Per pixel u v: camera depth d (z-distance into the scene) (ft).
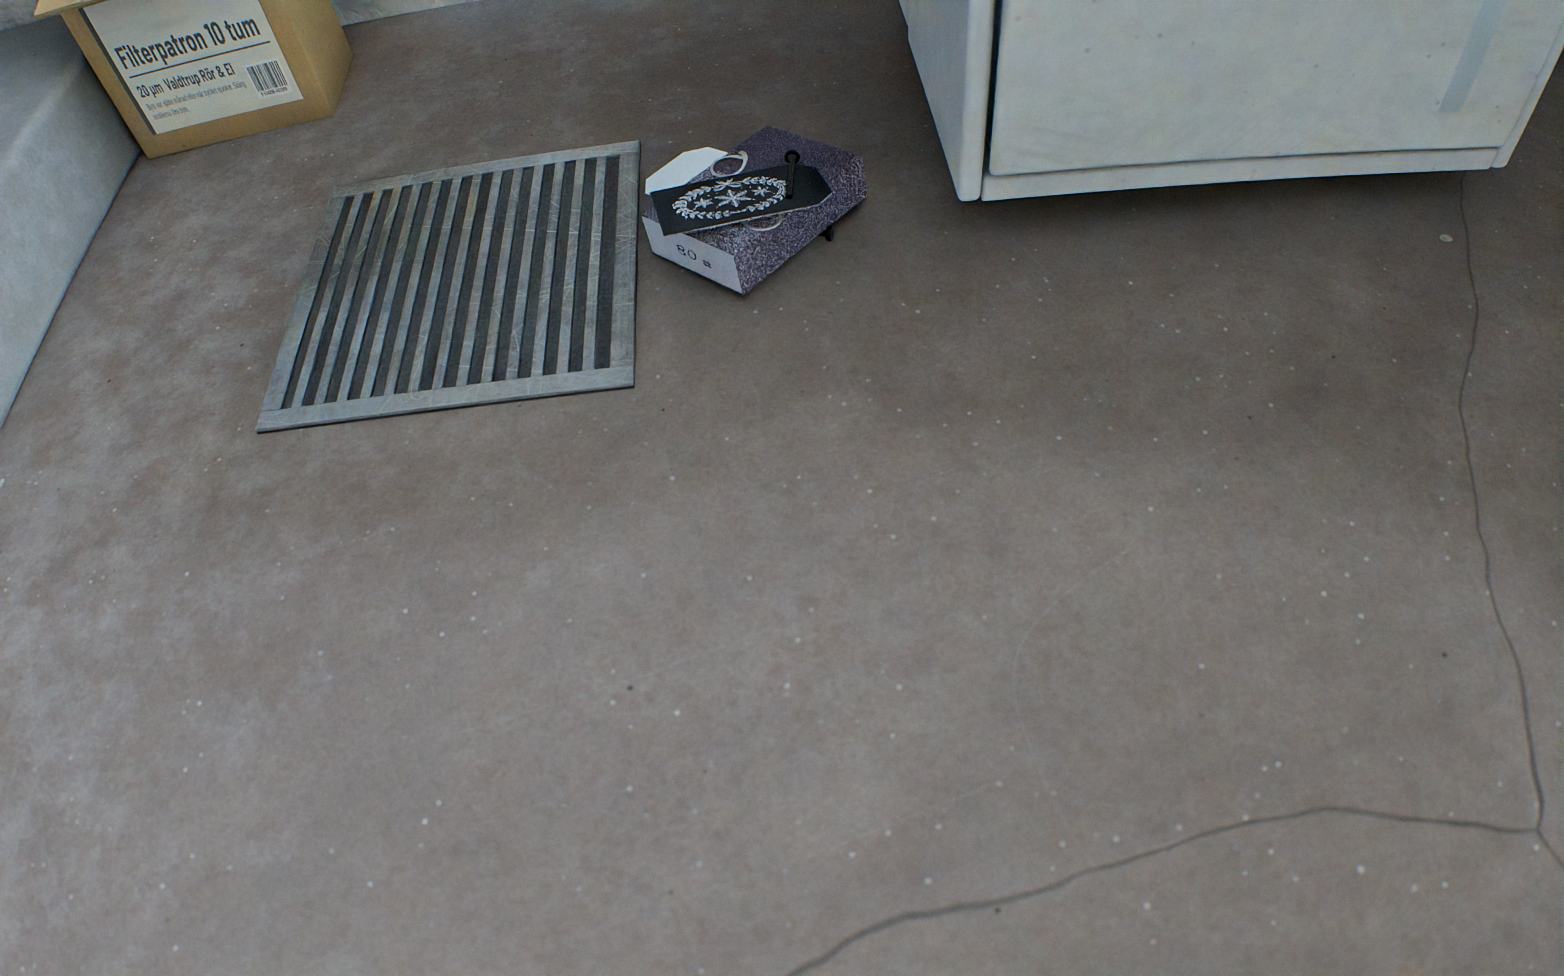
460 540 1.448
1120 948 1.041
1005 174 1.561
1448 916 1.006
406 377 1.644
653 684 1.288
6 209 1.716
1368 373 1.472
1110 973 1.027
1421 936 0.999
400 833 1.195
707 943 1.091
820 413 1.523
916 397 1.524
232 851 1.193
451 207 1.893
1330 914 1.030
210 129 2.141
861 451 1.474
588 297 1.702
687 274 1.731
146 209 2.051
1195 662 1.231
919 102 1.972
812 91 2.026
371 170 2.023
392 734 1.276
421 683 1.316
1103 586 1.308
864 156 1.881
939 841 1.135
